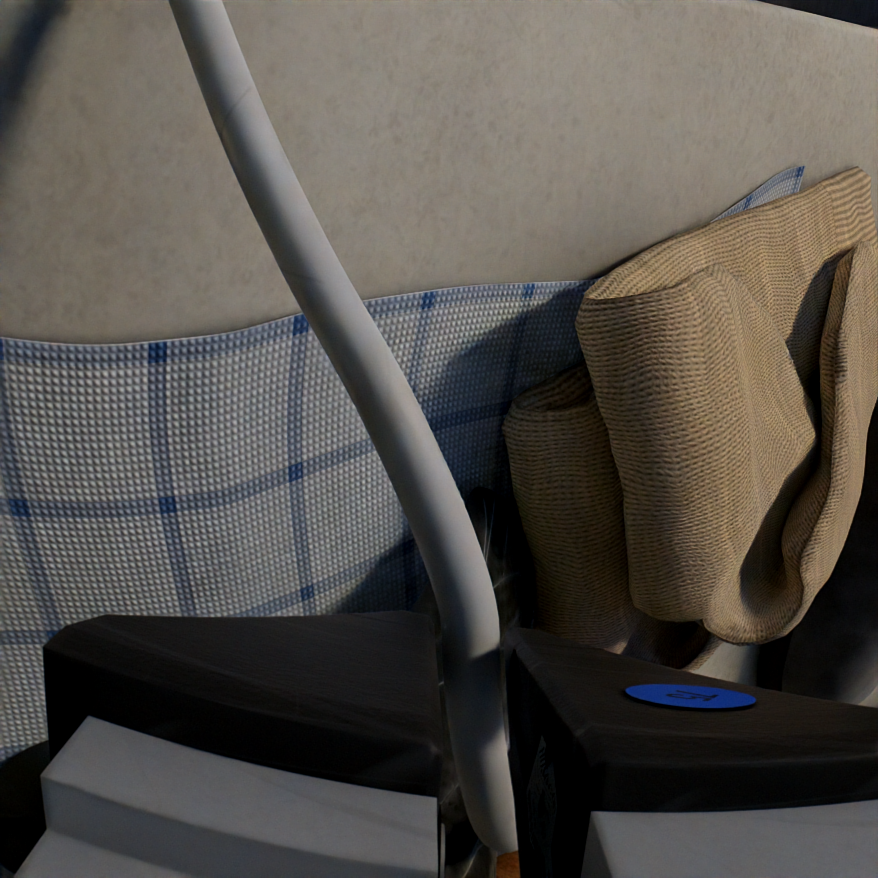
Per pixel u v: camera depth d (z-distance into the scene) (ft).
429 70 0.540
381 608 0.566
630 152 0.729
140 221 0.389
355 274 0.518
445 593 0.283
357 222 0.513
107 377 0.376
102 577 0.375
